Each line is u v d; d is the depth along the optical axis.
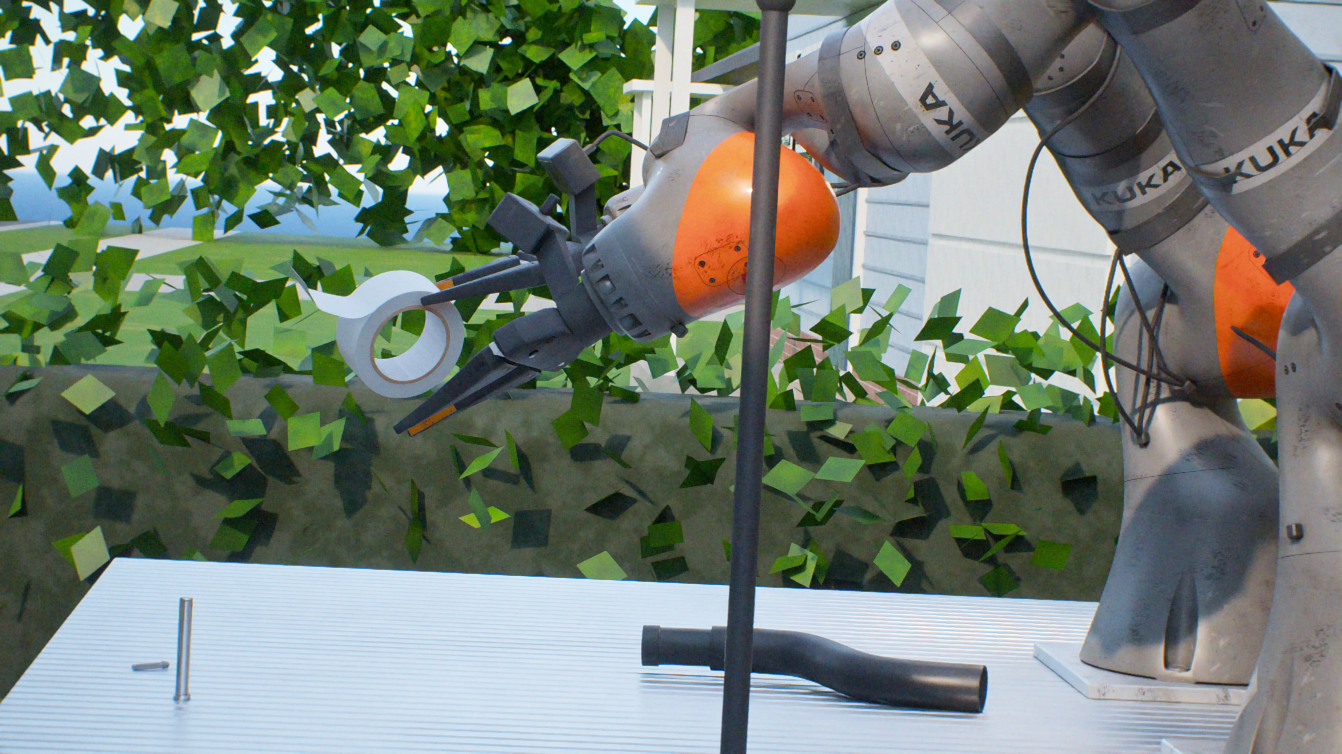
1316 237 2.609
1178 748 2.828
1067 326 3.195
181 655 2.888
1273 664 2.712
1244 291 3.187
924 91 2.583
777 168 2.161
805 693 3.126
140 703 2.863
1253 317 3.197
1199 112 2.585
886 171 2.660
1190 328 3.238
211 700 2.901
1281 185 2.607
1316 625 2.679
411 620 3.486
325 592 3.680
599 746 2.769
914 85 2.584
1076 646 3.451
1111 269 3.206
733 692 2.178
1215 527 3.247
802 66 2.662
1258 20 2.552
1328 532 2.690
